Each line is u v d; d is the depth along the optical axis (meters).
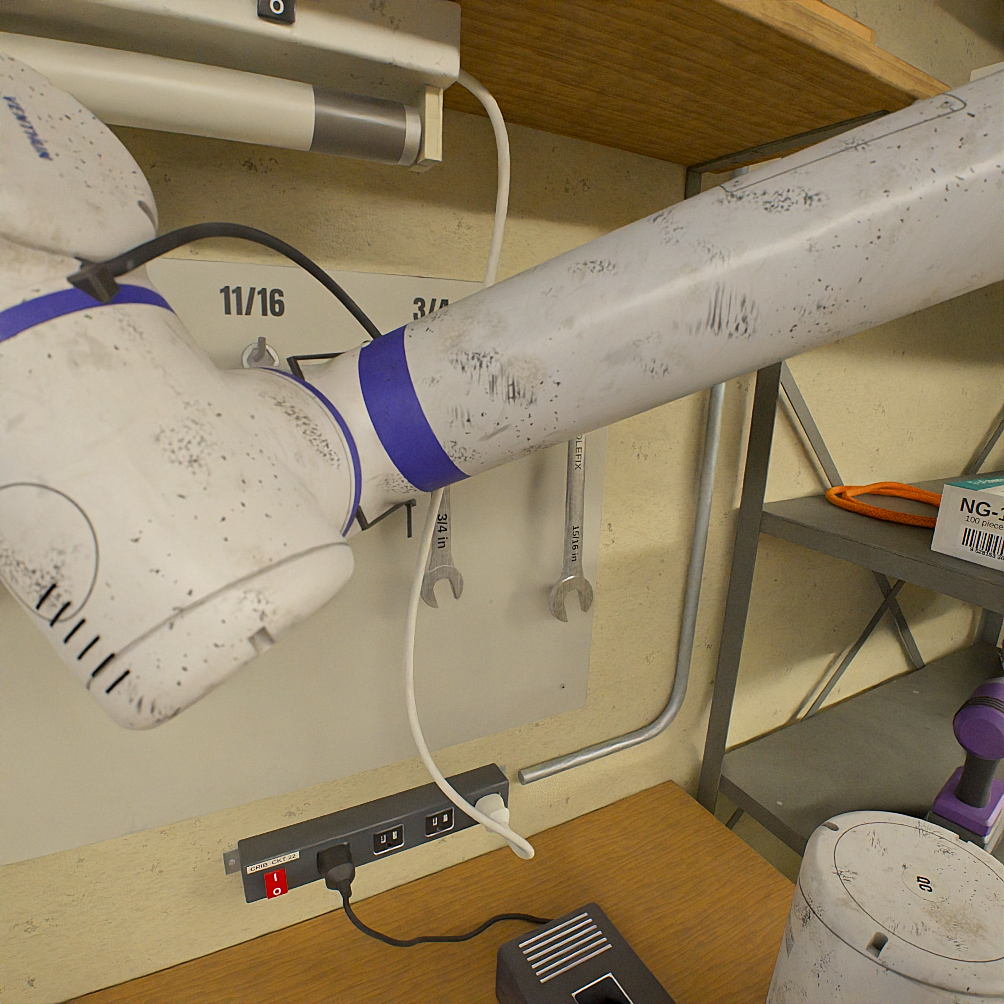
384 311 0.530
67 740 0.485
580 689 0.754
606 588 0.760
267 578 0.185
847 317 0.251
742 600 0.821
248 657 0.181
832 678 1.044
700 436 0.777
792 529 0.747
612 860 0.757
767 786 0.859
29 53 0.280
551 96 0.495
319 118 0.352
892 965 0.342
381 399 0.282
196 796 0.550
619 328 0.255
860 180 0.229
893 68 0.426
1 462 0.165
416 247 0.549
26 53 0.280
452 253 0.566
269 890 0.579
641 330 0.254
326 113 0.352
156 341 0.193
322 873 0.597
